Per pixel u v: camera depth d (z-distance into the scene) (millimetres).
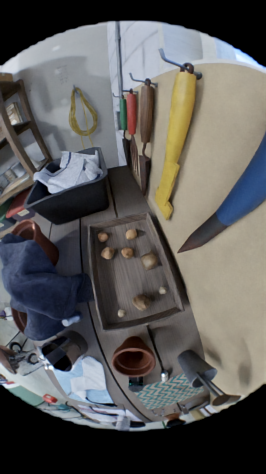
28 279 122
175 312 170
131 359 116
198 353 115
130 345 119
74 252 293
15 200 710
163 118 126
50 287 167
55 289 175
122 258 276
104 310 202
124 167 543
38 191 283
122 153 676
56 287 178
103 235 282
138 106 176
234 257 86
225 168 74
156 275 249
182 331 167
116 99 350
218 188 93
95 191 275
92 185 253
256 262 56
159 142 176
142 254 281
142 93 95
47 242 233
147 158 238
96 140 710
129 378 85
